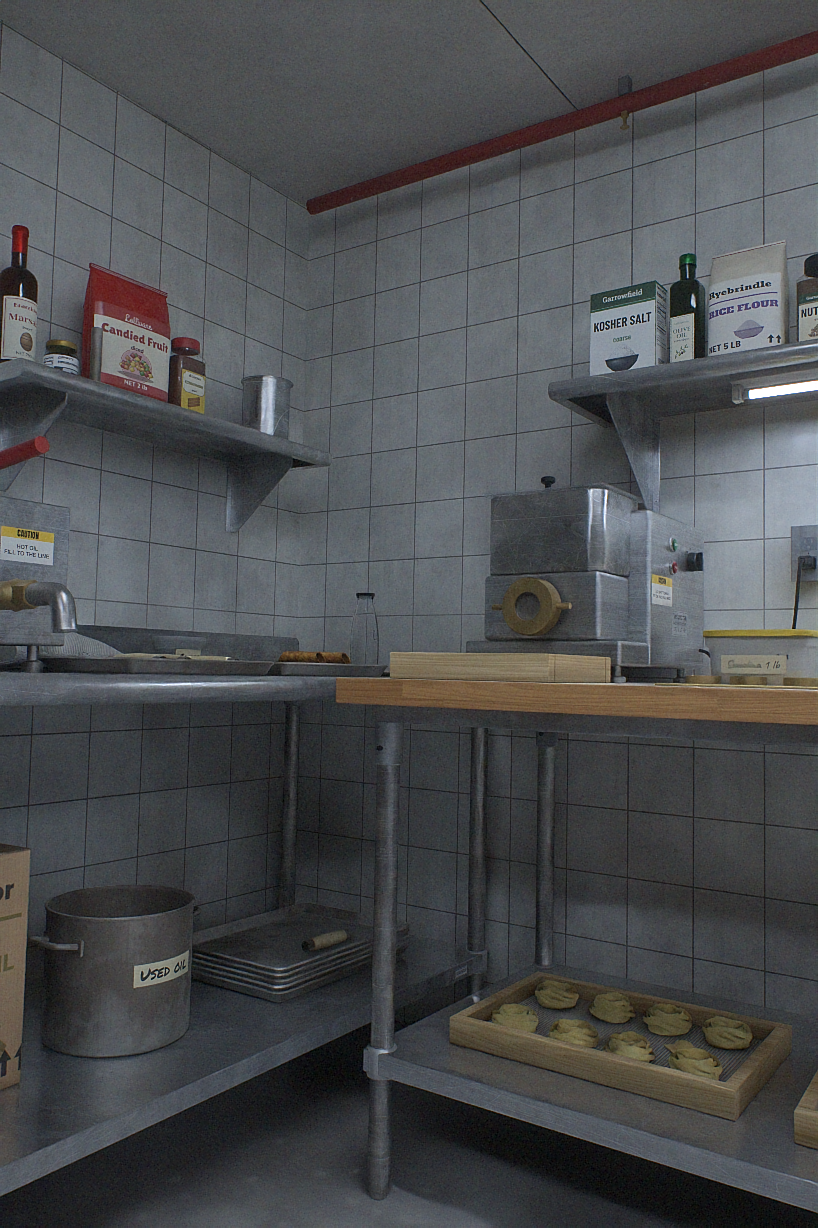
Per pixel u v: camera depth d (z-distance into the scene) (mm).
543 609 1749
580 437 2344
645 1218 1637
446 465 2557
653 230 2273
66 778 2167
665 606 1899
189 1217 1610
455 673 1597
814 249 2065
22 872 1534
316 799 2731
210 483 2541
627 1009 1802
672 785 2163
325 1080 2159
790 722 1288
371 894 2604
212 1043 1704
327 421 2798
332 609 2743
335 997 1957
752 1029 1746
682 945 2127
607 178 2348
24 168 2108
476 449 2508
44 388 1972
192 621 2481
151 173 2398
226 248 2605
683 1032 1737
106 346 2087
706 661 2138
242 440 2302
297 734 2660
